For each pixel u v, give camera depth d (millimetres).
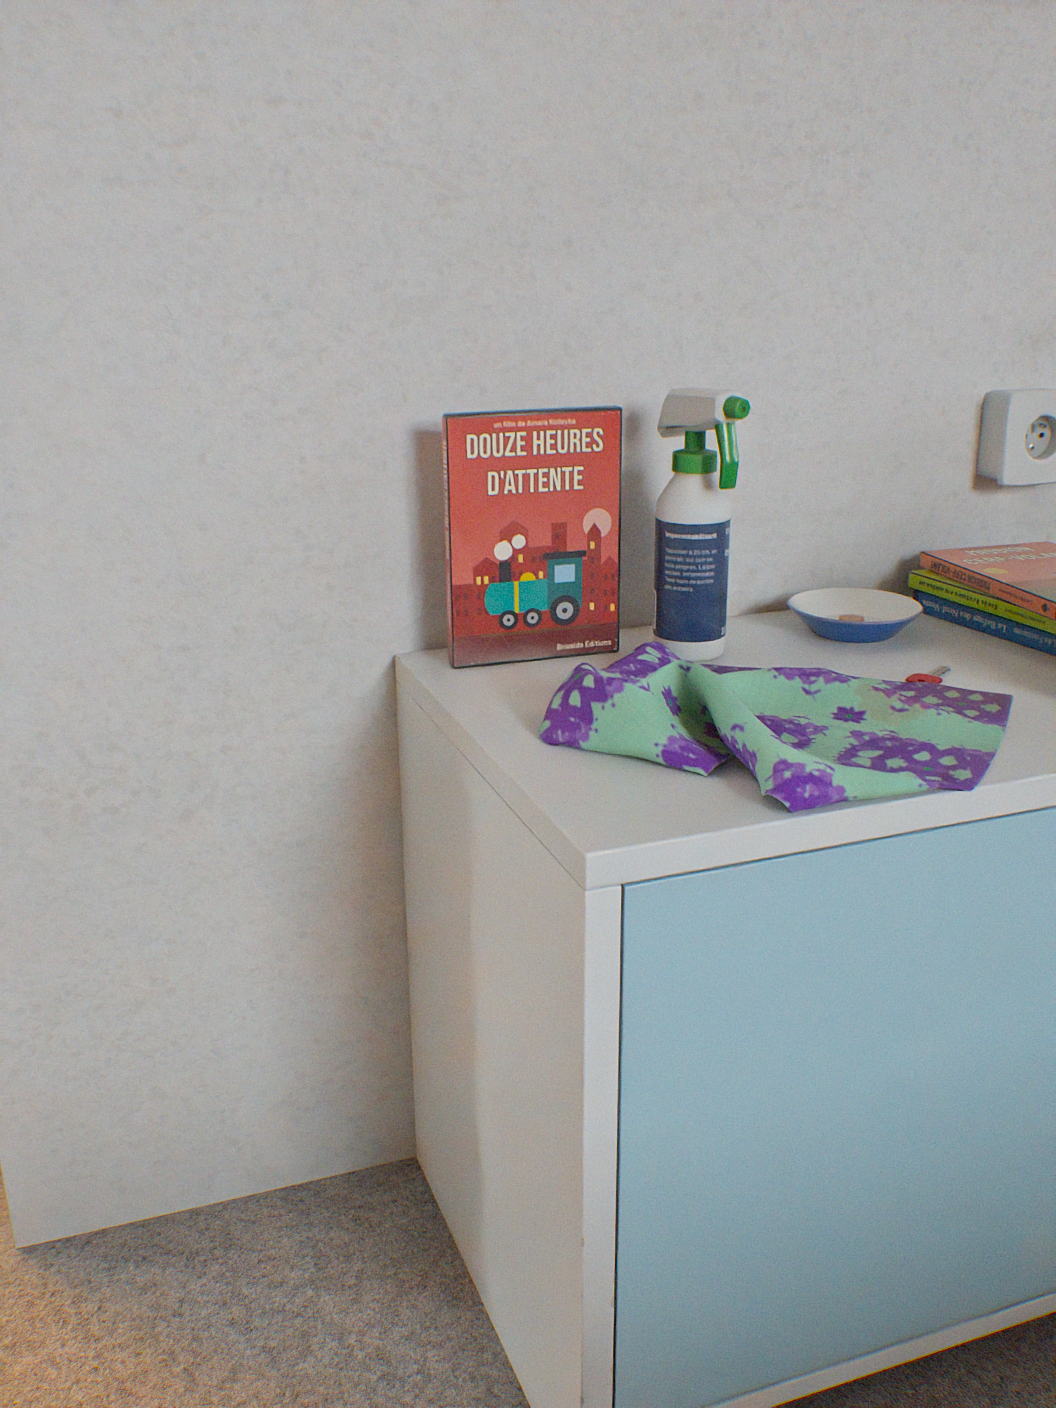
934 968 834
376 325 985
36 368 914
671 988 766
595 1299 819
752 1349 883
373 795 1099
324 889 1110
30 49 854
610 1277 817
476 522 992
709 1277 848
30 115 866
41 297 901
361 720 1076
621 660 985
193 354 946
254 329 956
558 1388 885
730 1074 802
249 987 1113
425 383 1010
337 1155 1194
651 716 831
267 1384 978
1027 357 1191
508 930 865
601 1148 783
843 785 766
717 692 837
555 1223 846
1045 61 1108
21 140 868
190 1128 1134
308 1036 1147
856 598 1144
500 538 1002
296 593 1025
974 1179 908
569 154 995
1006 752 853
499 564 1008
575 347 1043
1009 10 1083
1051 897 851
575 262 1022
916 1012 840
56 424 929
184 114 897
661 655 1008
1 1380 981
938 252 1128
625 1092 778
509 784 826
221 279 938
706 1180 822
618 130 1002
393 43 929
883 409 1155
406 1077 1194
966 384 1177
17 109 862
